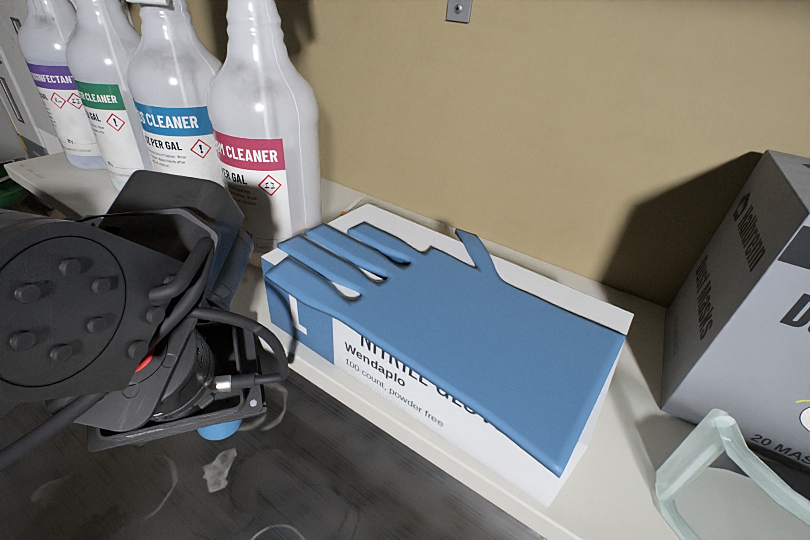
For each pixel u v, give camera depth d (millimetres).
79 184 488
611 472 241
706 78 290
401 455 654
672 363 295
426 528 568
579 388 206
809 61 258
